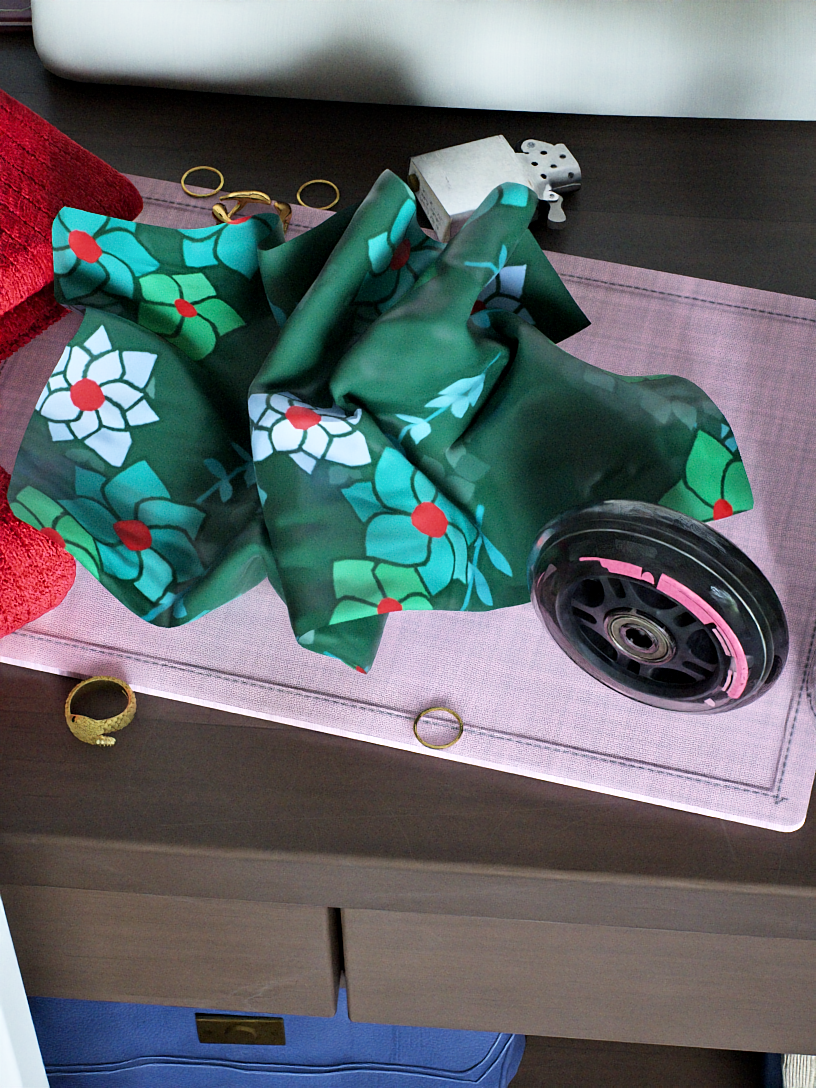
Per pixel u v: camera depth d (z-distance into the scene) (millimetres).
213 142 978
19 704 831
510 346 849
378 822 804
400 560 810
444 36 940
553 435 837
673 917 803
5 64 1005
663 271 936
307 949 870
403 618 844
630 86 946
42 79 999
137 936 873
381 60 948
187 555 853
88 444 863
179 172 969
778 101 953
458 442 852
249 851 799
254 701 826
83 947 882
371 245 843
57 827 805
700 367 904
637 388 842
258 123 983
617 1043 1170
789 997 862
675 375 862
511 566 851
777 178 962
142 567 844
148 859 804
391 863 796
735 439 885
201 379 883
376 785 812
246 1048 1090
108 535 842
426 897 807
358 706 824
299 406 822
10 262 897
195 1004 905
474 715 822
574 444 837
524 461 844
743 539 860
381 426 840
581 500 841
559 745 814
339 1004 1064
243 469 874
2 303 894
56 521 825
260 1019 1069
